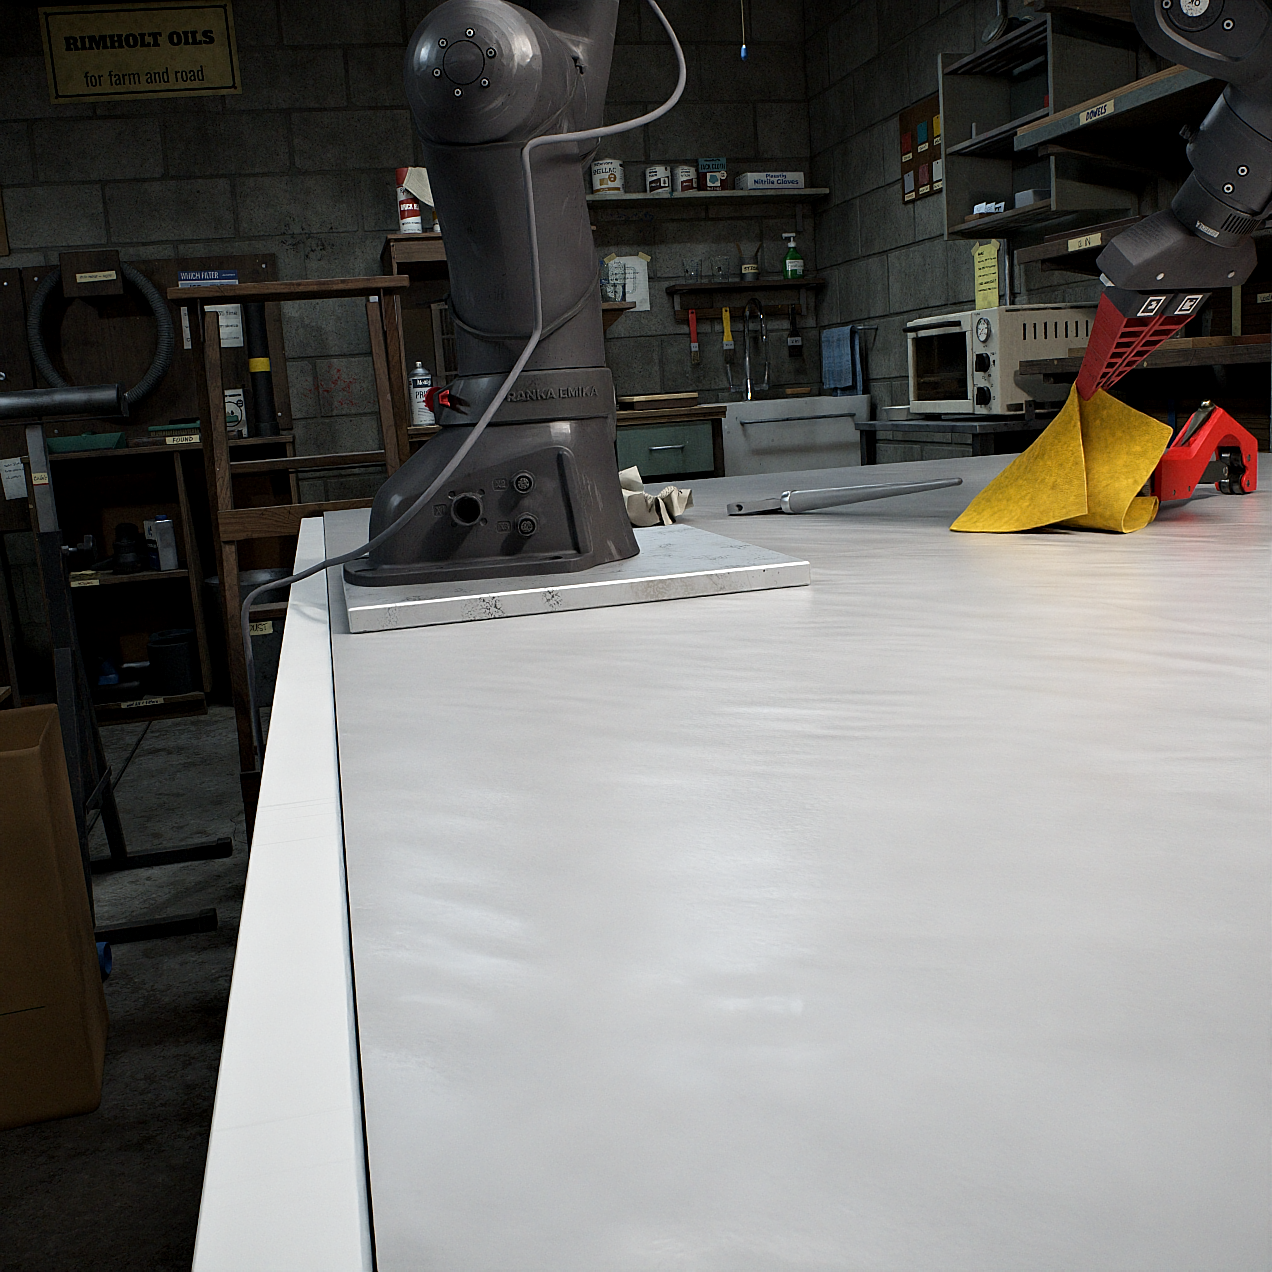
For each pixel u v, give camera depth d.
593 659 0.662
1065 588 0.777
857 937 0.310
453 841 0.399
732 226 4.499
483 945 0.320
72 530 4.127
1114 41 2.669
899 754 0.459
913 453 3.989
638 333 4.482
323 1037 0.283
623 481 1.259
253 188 4.101
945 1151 0.221
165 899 2.450
